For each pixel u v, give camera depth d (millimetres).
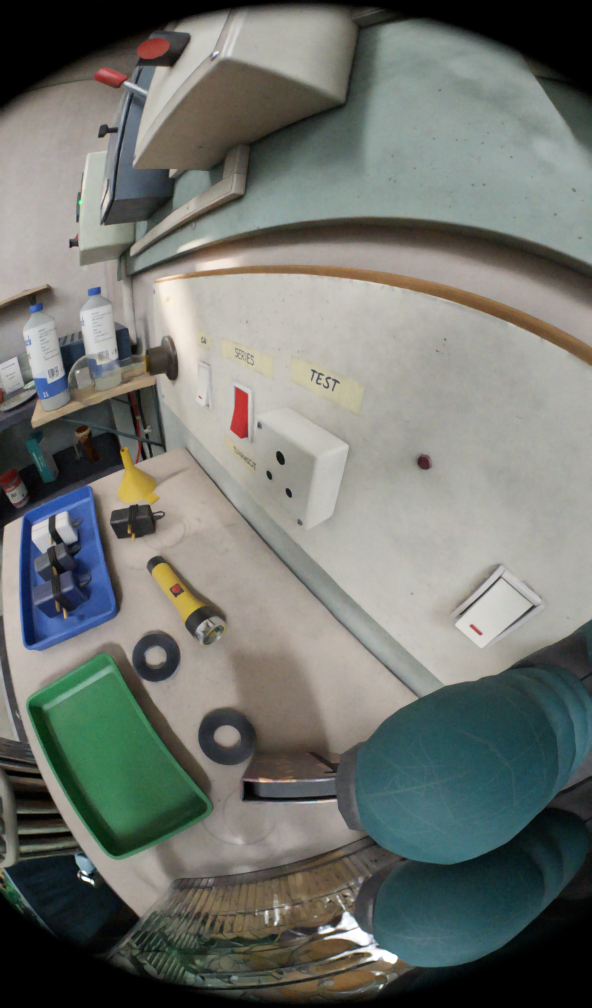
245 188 135
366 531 158
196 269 274
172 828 124
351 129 61
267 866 114
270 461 161
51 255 599
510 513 89
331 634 324
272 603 346
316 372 137
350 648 312
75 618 274
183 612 290
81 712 194
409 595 150
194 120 54
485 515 98
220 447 277
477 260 88
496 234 64
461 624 117
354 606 303
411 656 256
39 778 197
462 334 76
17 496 872
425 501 119
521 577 92
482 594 110
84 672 218
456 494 105
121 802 134
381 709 258
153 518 388
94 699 211
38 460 964
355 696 269
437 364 89
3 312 591
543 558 82
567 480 67
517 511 86
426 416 102
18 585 278
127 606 308
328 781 107
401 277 84
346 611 321
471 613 112
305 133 75
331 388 134
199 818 134
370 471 138
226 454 271
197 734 217
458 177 55
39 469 993
